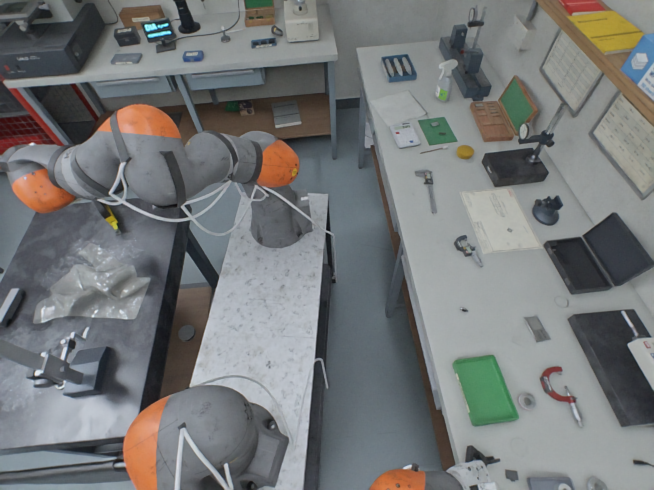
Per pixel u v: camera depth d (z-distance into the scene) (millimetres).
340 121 3114
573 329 1059
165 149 762
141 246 1318
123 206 1436
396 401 1812
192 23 2341
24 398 1030
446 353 1046
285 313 1252
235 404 715
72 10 2175
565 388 969
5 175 2910
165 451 641
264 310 1262
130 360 1078
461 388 974
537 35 1503
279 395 1098
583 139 1298
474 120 1639
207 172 878
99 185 832
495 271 1192
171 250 1302
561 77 1369
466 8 2130
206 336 1217
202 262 1731
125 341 1113
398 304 1926
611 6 1135
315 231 1449
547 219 1281
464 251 1223
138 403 1007
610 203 1204
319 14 2420
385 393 1836
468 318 1103
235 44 2241
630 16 1073
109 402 1012
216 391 715
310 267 1354
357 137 2983
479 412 951
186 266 2333
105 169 817
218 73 2151
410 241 1276
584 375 995
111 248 1320
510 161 1407
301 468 988
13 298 1180
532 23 1529
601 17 1054
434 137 1582
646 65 848
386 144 1575
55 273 1268
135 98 2976
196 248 1643
